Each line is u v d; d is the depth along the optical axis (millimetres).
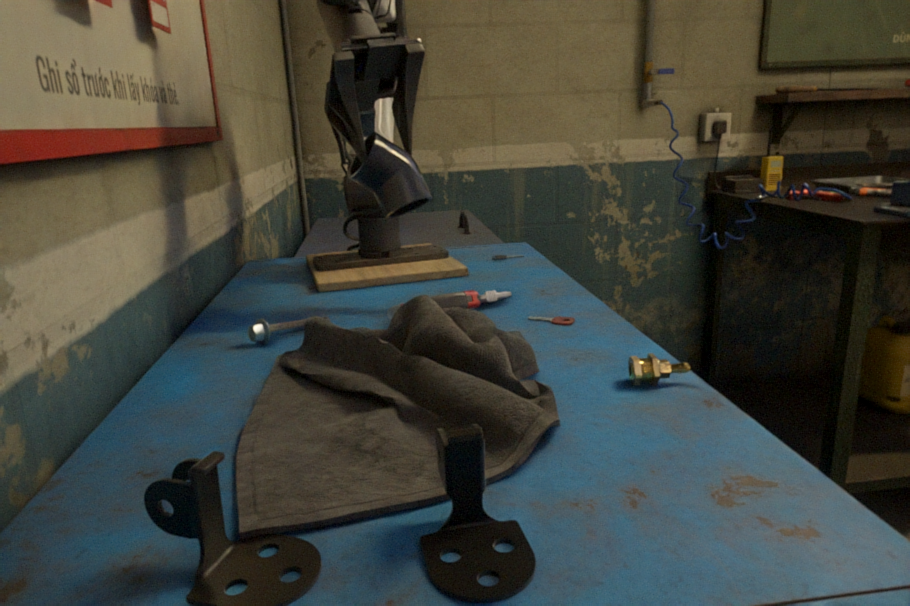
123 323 579
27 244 432
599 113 1990
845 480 1630
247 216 1152
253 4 1376
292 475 400
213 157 942
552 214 2058
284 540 340
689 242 2142
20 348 415
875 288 2277
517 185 2019
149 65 655
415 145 1947
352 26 714
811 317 2276
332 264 920
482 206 2023
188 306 771
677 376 536
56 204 474
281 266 1026
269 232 1365
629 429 450
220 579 312
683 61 1980
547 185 2030
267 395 522
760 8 1966
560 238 2082
